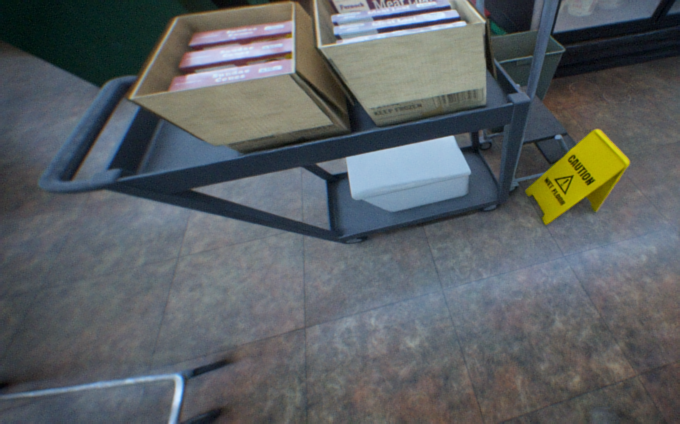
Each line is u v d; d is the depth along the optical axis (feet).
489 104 1.732
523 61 3.390
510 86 1.691
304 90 1.231
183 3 5.146
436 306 3.356
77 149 1.426
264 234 3.999
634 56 6.010
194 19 1.503
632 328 3.157
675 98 5.529
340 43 1.079
